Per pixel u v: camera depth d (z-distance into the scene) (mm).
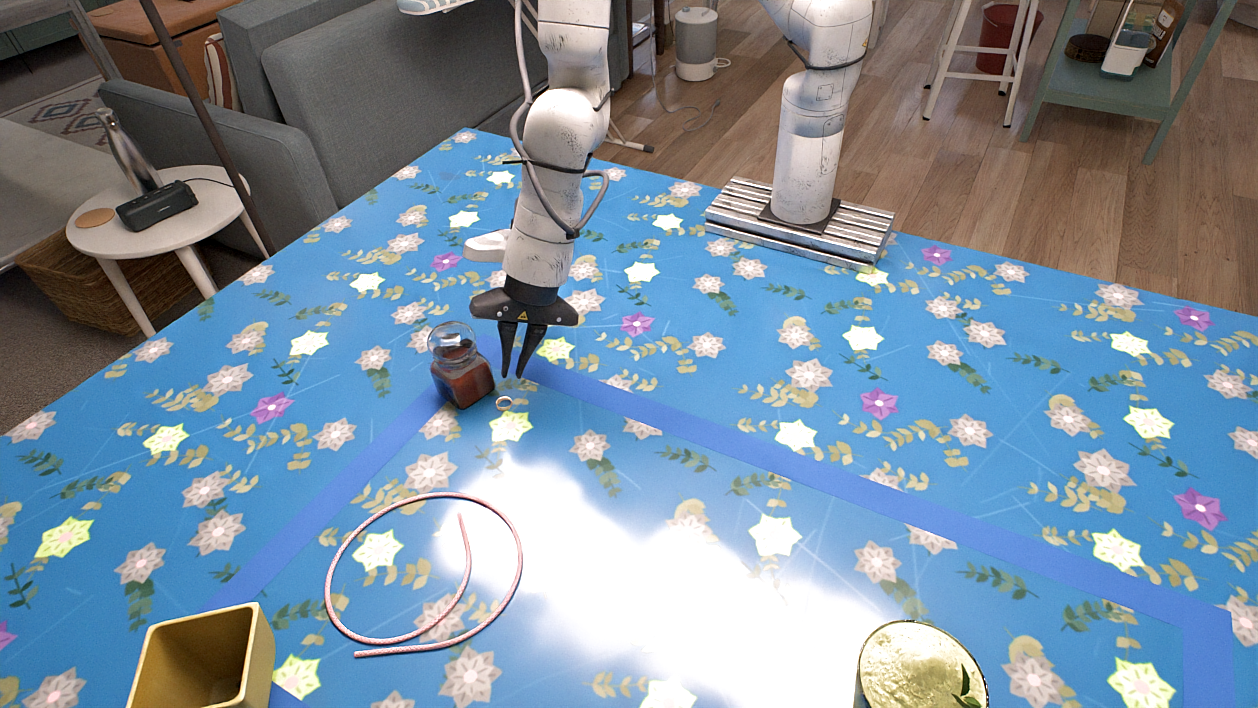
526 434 850
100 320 2288
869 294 1021
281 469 822
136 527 771
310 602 702
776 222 1080
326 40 1999
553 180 719
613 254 1108
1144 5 3036
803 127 967
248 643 583
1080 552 719
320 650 667
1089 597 685
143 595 713
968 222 2658
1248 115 3198
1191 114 3221
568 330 982
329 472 817
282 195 2136
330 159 2124
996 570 708
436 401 892
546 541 744
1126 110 2832
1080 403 862
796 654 653
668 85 3604
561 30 665
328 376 930
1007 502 764
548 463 818
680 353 943
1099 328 957
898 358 926
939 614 676
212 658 635
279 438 856
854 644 658
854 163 2995
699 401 881
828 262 1073
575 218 760
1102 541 728
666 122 3312
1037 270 1051
